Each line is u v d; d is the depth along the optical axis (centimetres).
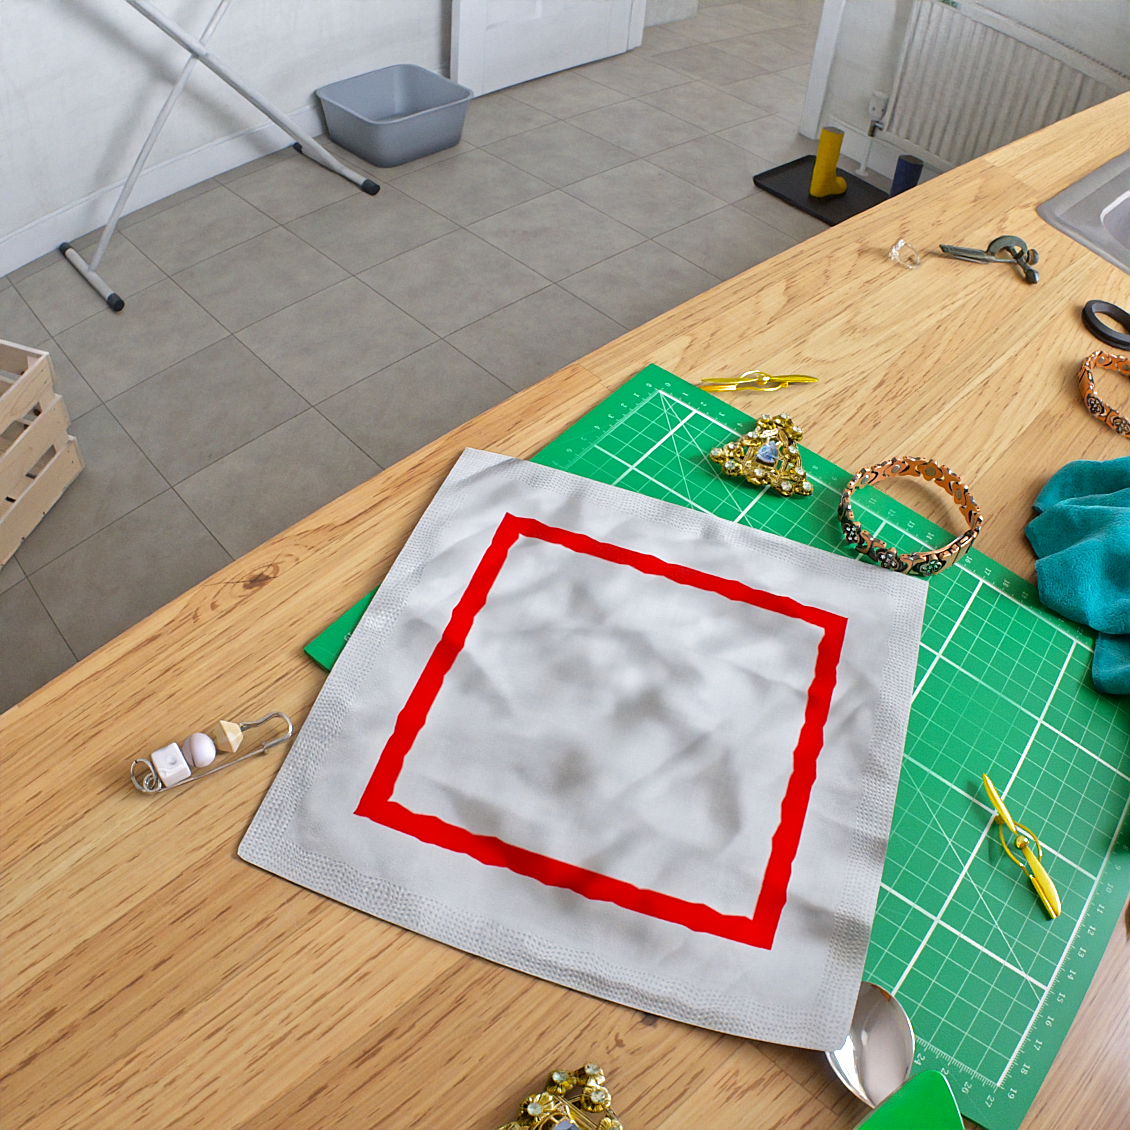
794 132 272.6
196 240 212.5
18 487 156.8
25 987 26.0
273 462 167.2
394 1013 27.5
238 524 157.6
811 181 250.7
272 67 225.2
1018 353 52.0
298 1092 25.4
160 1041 25.8
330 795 31.9
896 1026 27.4
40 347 185.0
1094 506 40.1
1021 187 67.6
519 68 273.4
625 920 29.8
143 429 170.5
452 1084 26.2
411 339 191.3
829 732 34.7
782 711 35.1
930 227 60.5
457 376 184.8
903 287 54.9
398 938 29.1
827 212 239.7
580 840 31.4
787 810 32.6
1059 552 39.0
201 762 31.5
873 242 58.1
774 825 32.2
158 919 28.4
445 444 43.1
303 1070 25.9
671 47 312.9
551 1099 25.7
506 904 30.0
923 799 33.2
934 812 32.9
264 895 29.5
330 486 164.5
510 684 35.0
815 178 236.8
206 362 183.6
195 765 31.5
